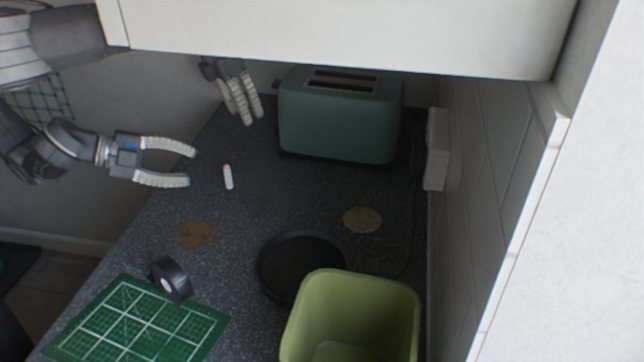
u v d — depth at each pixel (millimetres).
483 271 410
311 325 662
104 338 718
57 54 618
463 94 671
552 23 283
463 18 291
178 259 854
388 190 1018
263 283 783
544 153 284
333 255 842
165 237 900
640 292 338
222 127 1231
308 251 850
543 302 364
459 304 506
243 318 752
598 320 365
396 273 828
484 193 445
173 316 751
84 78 1486
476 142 520
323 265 822
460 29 296
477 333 406
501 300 372
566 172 288
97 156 867
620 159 276
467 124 601
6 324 1246
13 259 2053
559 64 300
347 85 1034
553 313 370
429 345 708
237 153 1133
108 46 667
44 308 1847
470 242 486
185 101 1465
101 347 706
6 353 1264
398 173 1068
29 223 2034
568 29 291
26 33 587
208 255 863
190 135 1548
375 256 861
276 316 755
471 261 469
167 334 724
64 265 2028
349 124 1007
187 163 1099
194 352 699
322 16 307
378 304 638
